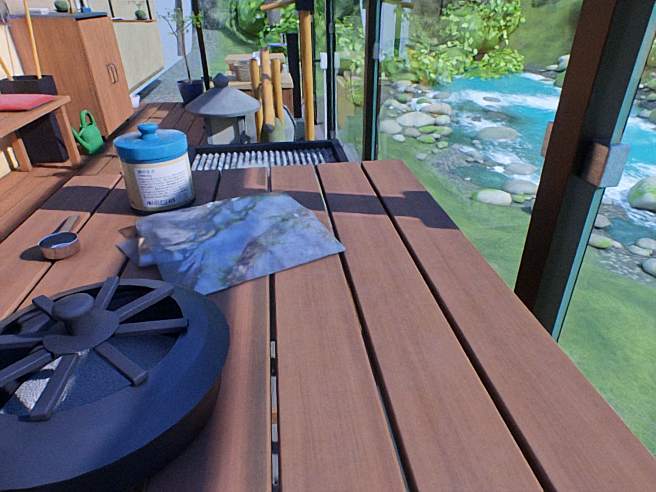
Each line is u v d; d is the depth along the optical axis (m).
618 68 0.436
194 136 3.430
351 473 0.255
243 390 0.309
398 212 0.557
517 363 0.328
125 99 3.693
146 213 0.553
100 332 0.262
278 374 0.322
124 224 0.537
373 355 0.340
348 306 0.390
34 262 0.462
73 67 3.034
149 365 0.316
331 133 2.613
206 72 4.403
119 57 3.638
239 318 0.377
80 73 3.057
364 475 0.254
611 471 0.255
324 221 0.538
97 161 2.927
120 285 0.347
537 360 0.331
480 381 0.314
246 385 0.313
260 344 0.349
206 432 0.280
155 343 0.336
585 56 0.449
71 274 0.441
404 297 0.401
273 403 1.176
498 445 0.270
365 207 0.571
